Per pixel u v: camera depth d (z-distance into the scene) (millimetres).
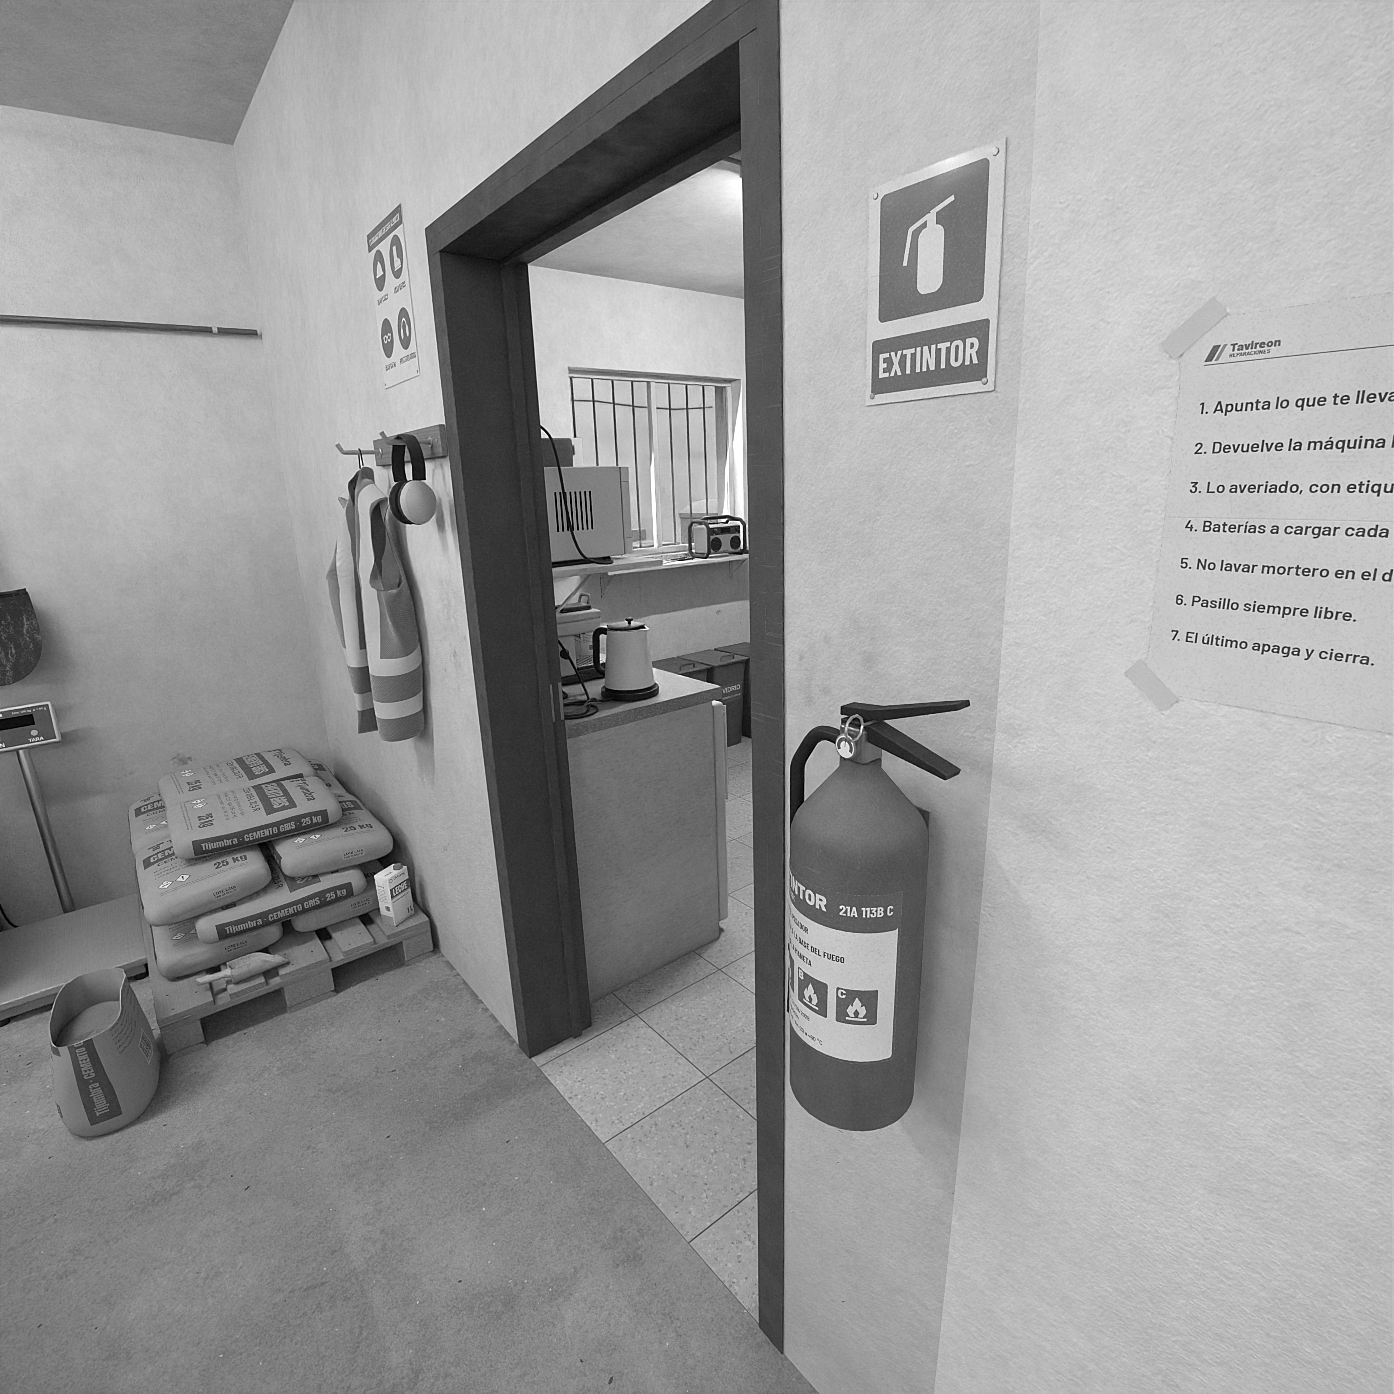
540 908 2022
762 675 1023
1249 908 613
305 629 3265
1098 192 595
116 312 2653
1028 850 765
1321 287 500
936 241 709
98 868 2940
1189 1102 681
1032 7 603
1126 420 615
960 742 804
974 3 637
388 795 2745
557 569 2031
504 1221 1616
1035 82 614
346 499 2045
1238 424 554
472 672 1858
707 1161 1750
